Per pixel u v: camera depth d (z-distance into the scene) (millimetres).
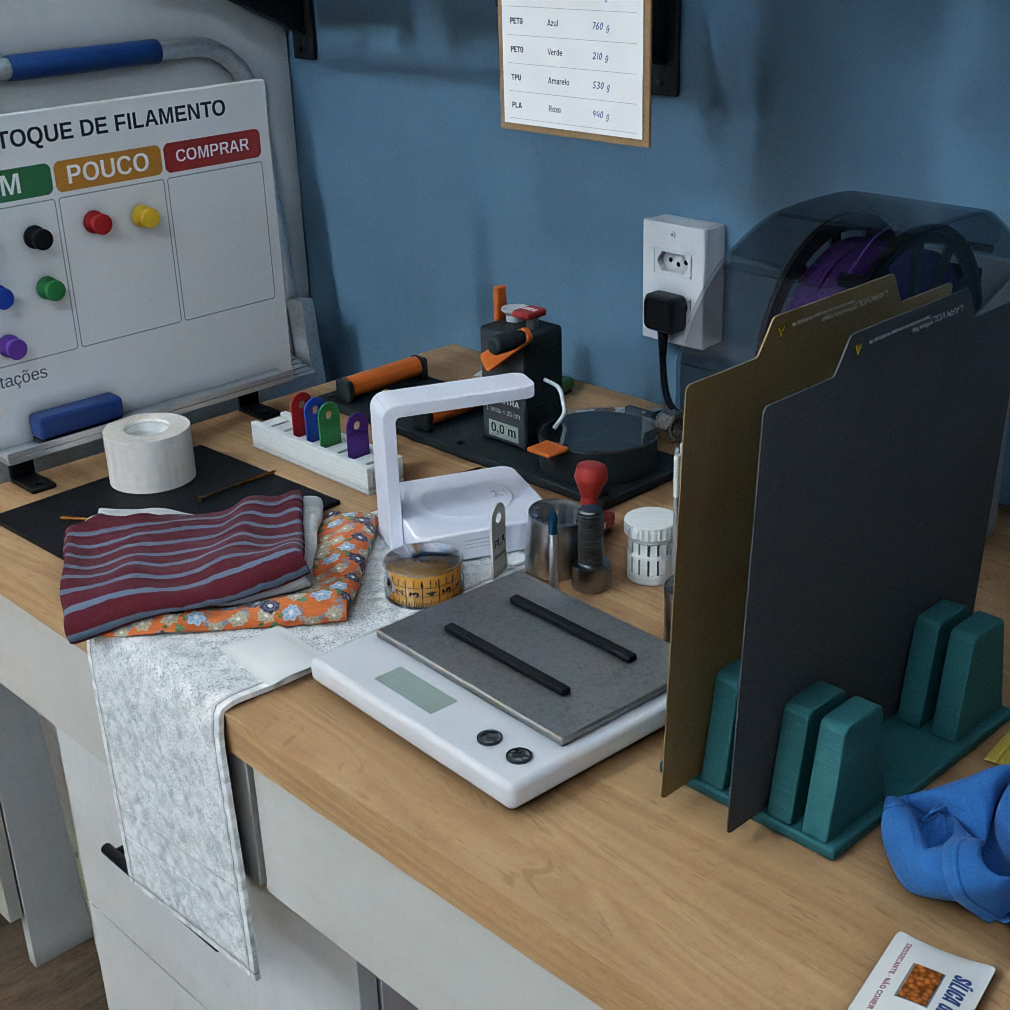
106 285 1322
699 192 1346
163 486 1278
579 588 1083
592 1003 747
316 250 1823
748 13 1247
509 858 794
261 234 1426
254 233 1420
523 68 1128
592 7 1058
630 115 1063
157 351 1379
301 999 1173
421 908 847
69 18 1534
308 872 941
